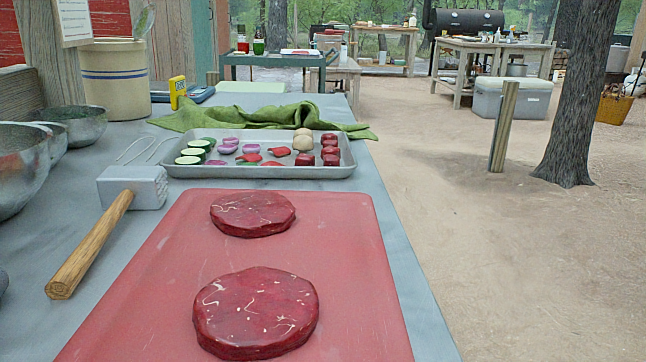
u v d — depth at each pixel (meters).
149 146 0.876
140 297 0.408
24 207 0.604
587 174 3.310
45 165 0.571
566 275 2.158
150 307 0.395
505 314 1.861
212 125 0.962
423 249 2.349
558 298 1.979
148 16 0.977
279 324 0.351
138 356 0.340
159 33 4.343
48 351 0.358
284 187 0.701
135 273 0.445
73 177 0.712
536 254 2.338
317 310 0.376
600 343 1.715
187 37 4.366
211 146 0.888
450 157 3.868
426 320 0.409
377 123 4.958
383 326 0.384
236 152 0.856
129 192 0.586
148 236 0.521
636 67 7.129
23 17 0.854
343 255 0.489
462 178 3.383
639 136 4.767
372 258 0.487
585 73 3.041
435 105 6.028
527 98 5.237
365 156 0.863
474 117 5.400
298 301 0.379
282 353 0.343
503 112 3.347
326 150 0.799
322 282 0.439
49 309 0.407
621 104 5.107
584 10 2.981
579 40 3.035
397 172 3.464
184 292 0.417
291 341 0.342
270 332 0.342
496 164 3.503
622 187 3.309
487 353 1.644
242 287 0.394
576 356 1.645
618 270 2.216
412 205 2.880
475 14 8.055
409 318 0.410
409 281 0.467
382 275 0.454
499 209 2.865
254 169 0.712
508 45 5.489
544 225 2.666
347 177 0.751
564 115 3.196
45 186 0.674
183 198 0.619
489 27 8.065
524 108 5.284
